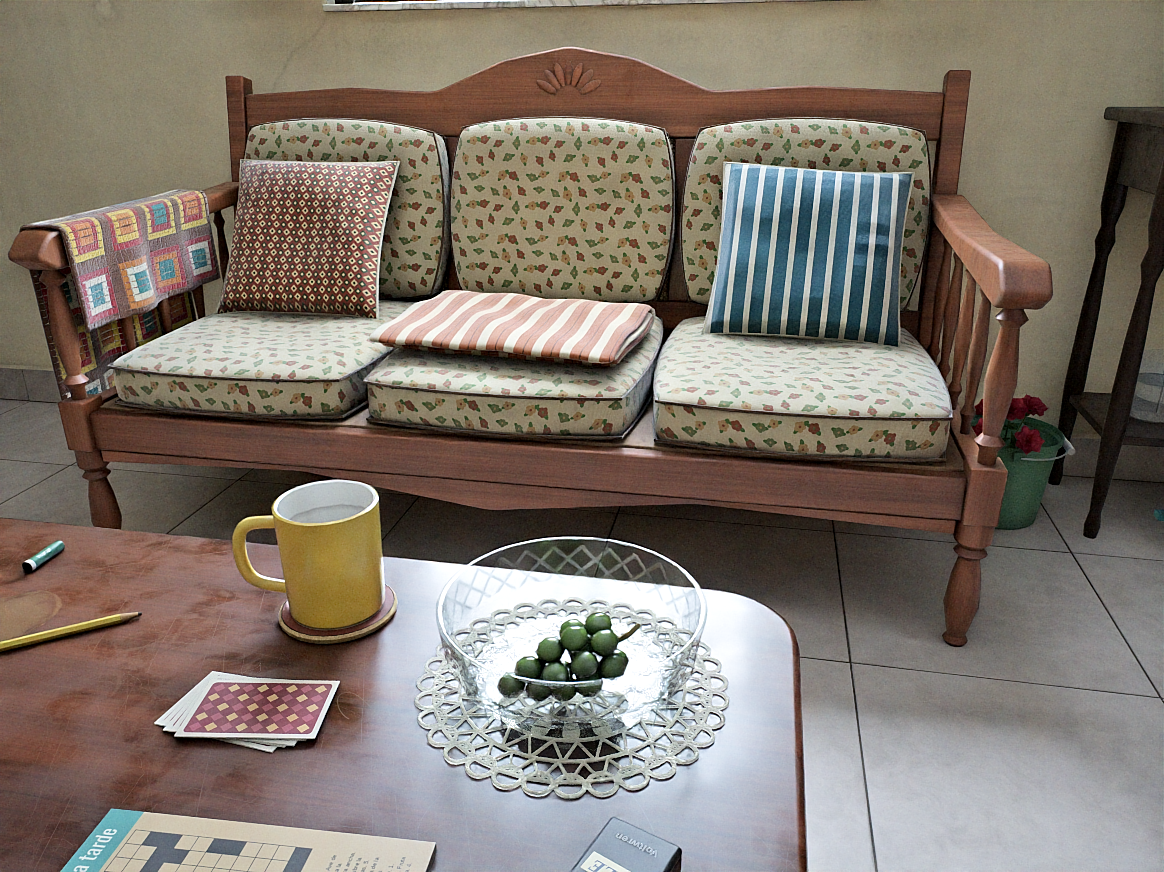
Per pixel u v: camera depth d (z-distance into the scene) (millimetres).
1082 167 1834
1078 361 1908
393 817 540
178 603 761
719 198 1802
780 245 1668
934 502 1373
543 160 1855
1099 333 1943
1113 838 1089
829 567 1691
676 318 1971
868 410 1369
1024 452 1700
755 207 1688
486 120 1956
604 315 1649
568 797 552
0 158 2330
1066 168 1840
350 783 566
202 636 716
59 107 2244
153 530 1848
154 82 2170
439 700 638
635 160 1820
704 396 1424
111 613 748
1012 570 1677
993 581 1641
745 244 1688
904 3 1792
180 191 1892
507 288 1933
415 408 1517
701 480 1438
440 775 572
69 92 2224
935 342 1799
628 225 1848
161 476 2098
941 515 1378
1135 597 1588
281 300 1852
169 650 699
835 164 1743
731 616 738
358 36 2032
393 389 1520
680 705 631
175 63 2142
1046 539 1788
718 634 714
